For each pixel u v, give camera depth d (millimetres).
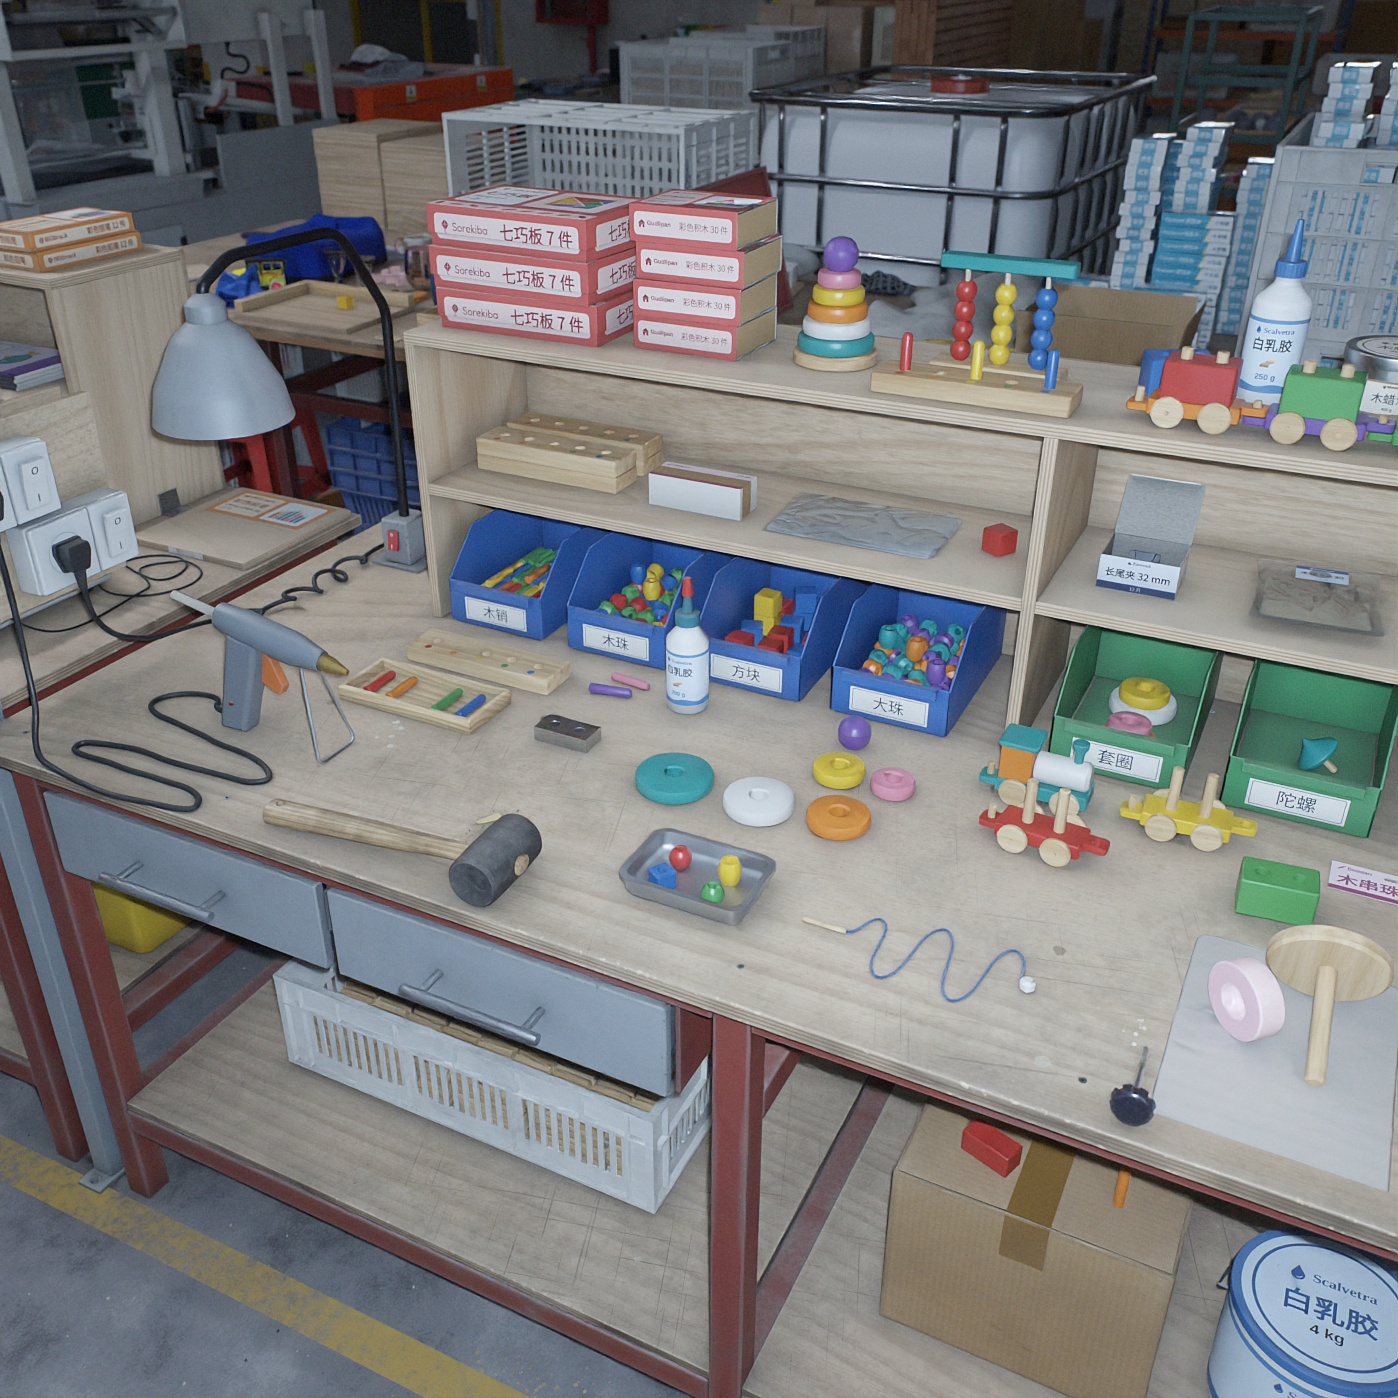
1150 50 10713
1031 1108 1118
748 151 3480
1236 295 3351
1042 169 4010
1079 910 1344
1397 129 2807
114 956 2185
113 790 1533
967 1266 1510
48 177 5543
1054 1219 1446
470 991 1434
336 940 1503
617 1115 1692
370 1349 1792
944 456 1740
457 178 3498
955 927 1320
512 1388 1743
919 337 3294
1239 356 2748
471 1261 1683
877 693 1644
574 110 3467
